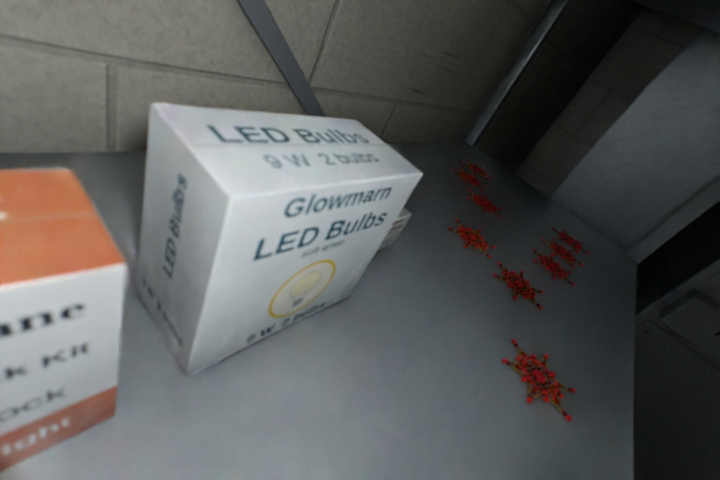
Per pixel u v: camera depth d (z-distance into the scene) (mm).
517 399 276
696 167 864
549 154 1624
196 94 329
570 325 401
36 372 113
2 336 97
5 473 137
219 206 126
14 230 100
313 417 197
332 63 422
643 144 910
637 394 942
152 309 196
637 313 906
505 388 280
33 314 98
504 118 1040
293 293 206
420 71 566
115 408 158
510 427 252
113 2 248
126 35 264
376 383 232
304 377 213
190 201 140
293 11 343
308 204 154
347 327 257
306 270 197
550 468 241
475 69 697
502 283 406
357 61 450
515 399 275
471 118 855
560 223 688
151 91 301
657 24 1325
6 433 124
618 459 275
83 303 106
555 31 865
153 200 163
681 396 887
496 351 309
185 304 165
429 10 483
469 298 354
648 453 962
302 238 171
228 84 345
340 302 273
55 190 116
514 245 506
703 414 872
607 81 1440
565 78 1226
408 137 689
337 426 199
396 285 319
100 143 300
